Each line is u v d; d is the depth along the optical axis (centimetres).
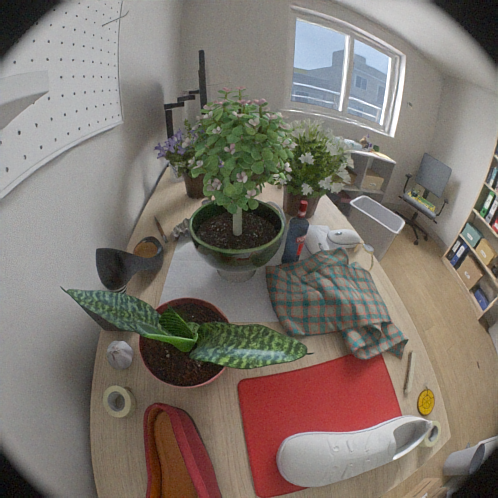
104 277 23.5
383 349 28.3
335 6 52.2
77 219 28.6
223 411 22.9
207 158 23.5
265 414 22.5
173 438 17.3
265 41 90.0
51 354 16.8
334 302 33.4
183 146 22.5
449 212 151.5
